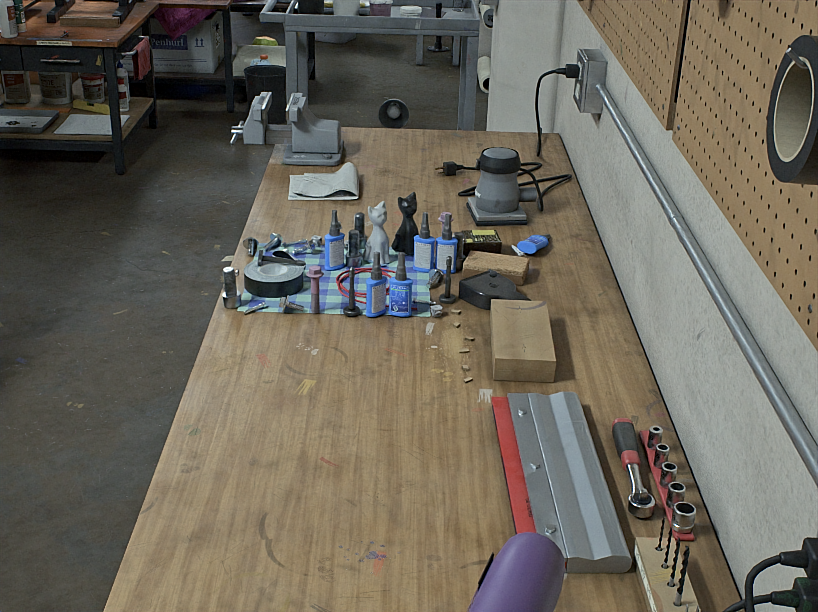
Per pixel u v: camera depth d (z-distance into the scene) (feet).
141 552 4.132
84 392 10.830
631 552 4.206
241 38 24.764
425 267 6.450
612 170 6.734
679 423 4.973
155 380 11.074
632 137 6.028
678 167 5.116
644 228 5.800
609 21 6.503
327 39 24.607
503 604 2.769
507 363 5.312
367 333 5.766
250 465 4.660
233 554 4.135
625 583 4.045
